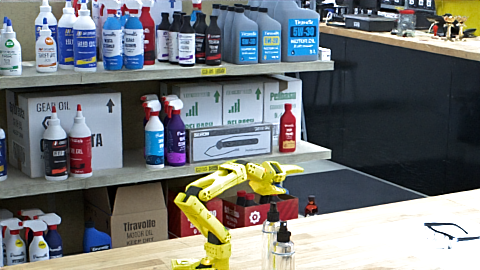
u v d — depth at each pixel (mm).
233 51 4001
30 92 3685
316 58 4249
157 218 4000
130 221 3923
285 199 4527
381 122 6334
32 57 3831
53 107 3565
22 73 3496
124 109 4140
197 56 3969
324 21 6932
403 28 6504
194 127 4126
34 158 3620
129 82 4130
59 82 3515
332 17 6888
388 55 6189
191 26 3856
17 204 3928
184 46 3845
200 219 1924
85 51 3566
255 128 4153
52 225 3729
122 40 3778
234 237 2426
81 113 3637
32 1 3777
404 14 6663
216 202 4189
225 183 1956
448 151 5857
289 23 4115
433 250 2412
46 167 3596
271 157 4191
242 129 4111
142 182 4182
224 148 4073
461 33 6090
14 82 3407
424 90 5958
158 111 3839
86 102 3704
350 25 6472
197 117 4124
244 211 4255
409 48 6018
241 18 3965
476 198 2932
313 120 6952
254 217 4299
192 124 4116
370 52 6331
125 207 3893
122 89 4113
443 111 5846
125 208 3894
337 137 6745
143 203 3941
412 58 6008
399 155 6231
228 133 4070
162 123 4213
